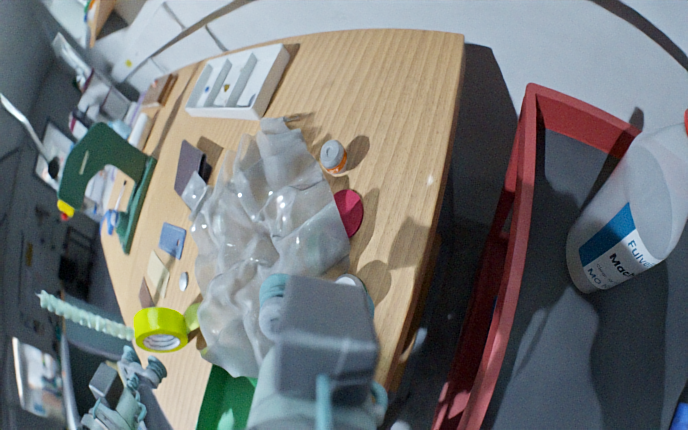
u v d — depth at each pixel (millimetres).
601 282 125
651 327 98
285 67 402
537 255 200
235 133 403
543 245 199
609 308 142
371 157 282
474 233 1001
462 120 537
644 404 71
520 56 324
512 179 325
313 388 70
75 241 2793
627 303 129
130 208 512
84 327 1266
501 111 448
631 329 117
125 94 1592
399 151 271
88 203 389
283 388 70
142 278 421
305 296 86
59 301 201
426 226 236
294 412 68
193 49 720
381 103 299
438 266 867
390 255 242
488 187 707
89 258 3466
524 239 176
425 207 242
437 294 839
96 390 127
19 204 1592
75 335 1079
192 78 595
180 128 524
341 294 93
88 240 3437
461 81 289
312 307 82
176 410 288
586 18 189
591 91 266
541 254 198
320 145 316
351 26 455
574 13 200
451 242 834
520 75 353
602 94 250
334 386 71
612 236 100
